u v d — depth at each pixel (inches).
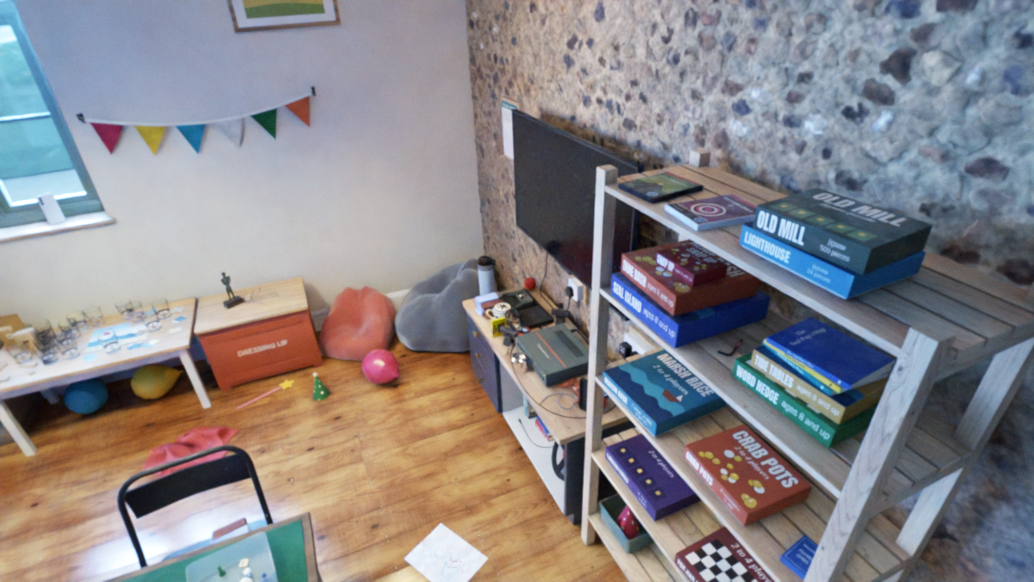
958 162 39.90
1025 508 40.97
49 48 99.33
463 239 154.02
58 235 113.85
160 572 56.45
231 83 113.90
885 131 44.24
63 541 93.34
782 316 59.29
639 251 60.12
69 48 100.52
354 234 140.41
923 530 45.80
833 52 46.55
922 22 39.66
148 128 110.61
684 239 66.46
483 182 142.58
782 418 44.24
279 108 119.81
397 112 130.47
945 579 48.43
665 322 53.40
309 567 56.58
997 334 32.04
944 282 37.46
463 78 132.98
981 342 31.51
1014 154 36.42
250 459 71.01
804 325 46.57
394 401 122.27
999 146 37.18
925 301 35.45
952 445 40.97
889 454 33.64
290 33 113.99
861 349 43.36
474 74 129.27
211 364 122.49
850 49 45.22
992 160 37.61
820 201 40.78
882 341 32.14
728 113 59.59
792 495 51.20
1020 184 36.63
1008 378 37.08
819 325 46.48
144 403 124.62
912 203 43.60
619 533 79.60
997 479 42.37
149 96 109.13
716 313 53.10
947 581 48.32
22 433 109.12
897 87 42.49
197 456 68.30
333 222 136.72
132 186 115.28
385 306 139.03
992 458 42.12
